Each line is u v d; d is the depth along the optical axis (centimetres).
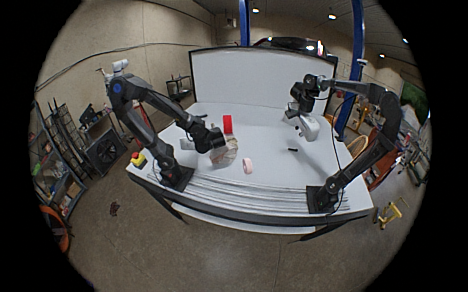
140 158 52.2
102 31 83.3
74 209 61.1
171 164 38.4
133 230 83.6
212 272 62.9
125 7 93.1
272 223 33.8
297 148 63.4
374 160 14.0
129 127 27.3
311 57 71.8
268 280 52.9
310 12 329.0
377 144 13.2
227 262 71.9
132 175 49.6
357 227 64.1
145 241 77.5
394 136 8.2
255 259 72.8
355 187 36.3
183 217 108.6
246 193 42.4
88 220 64.4
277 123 86.0
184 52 421.2
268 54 82.4
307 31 495.3
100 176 135.2
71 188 70.5
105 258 37.5
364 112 176.1
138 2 114.6
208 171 53.6
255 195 41.6
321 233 55.1
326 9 222.0
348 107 165.9
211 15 523.3
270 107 110.4
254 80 99.9
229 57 91.8
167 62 346.5
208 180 49.0
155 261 62.3
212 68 101.3
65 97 63.3
